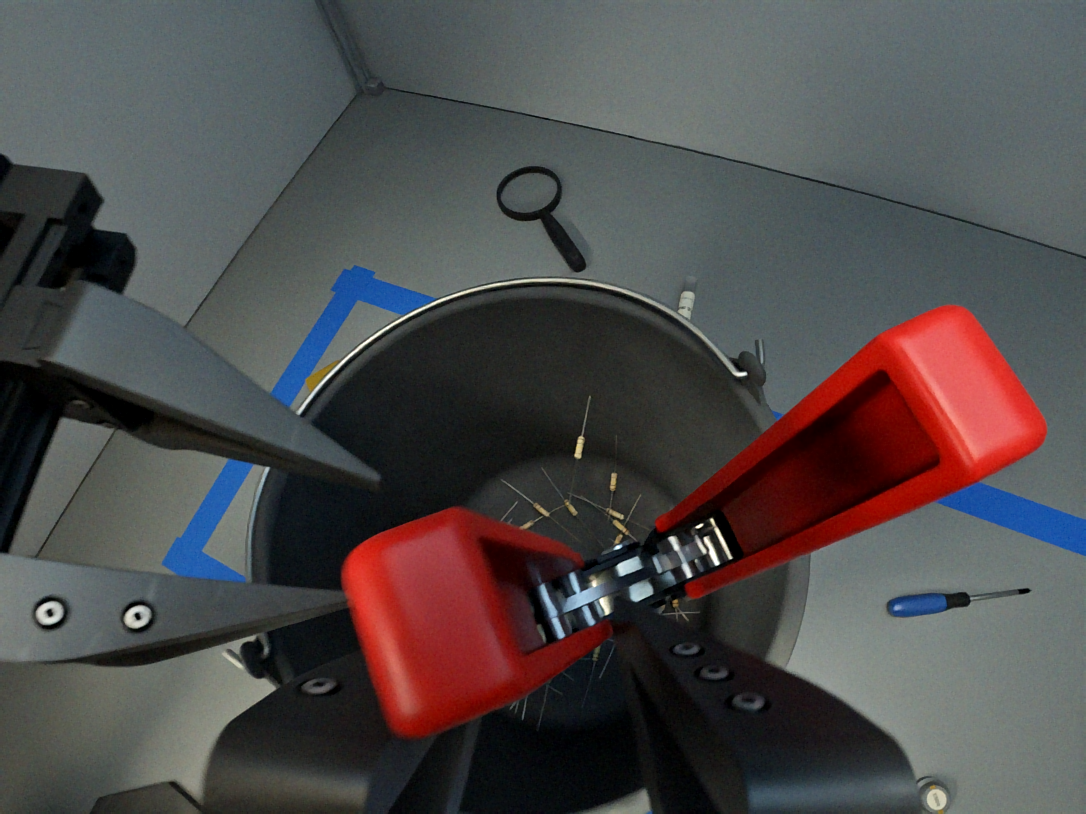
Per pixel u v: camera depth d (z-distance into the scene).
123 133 0.598
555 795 0.299
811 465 0.113
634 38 0.635
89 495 0.681
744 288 0.652
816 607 0.515
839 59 0.553
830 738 0.066
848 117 0.603
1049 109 0.493
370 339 0.370
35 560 0.104
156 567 0.630
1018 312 0.590
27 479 0.140
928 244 0.638
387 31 0.778
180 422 0.150
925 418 0.072
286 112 0.784
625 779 0.292
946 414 0.069
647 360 0.391
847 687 0.485
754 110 0.649
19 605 0.100
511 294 0.373
